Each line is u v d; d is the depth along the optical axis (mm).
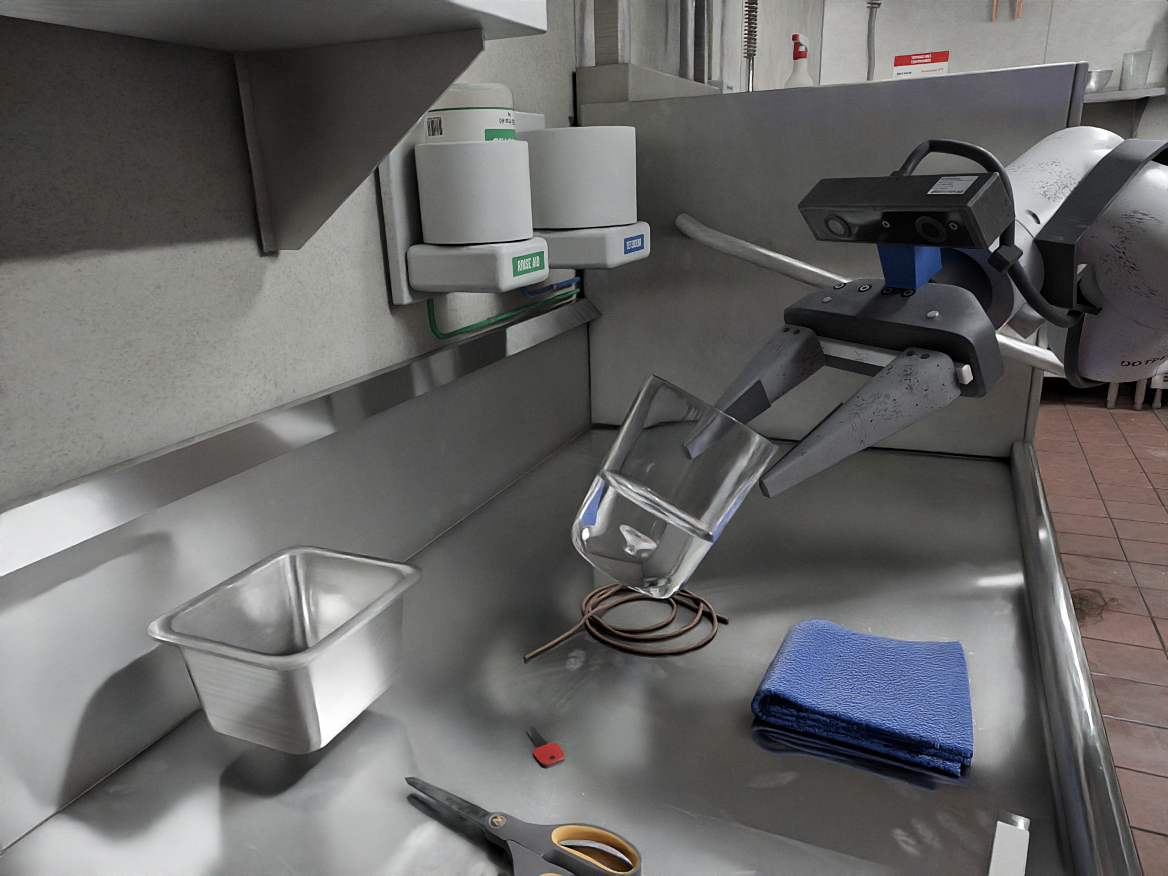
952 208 433
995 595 919
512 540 1104
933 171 1245
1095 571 2883
